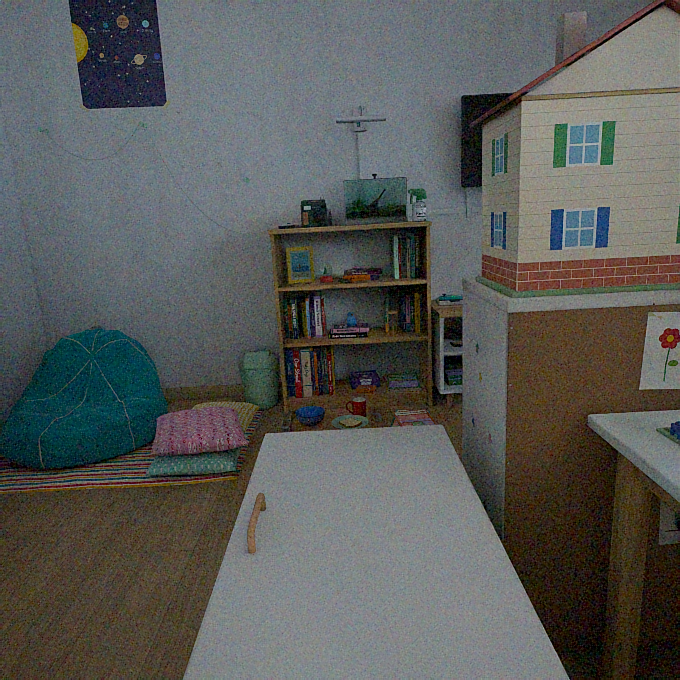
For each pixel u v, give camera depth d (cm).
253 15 253.4
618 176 92.4
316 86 260.9
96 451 215.3
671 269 96.3
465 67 259.3
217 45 256.4
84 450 213.4
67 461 213.1
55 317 287.3
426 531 84.8
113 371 246.0
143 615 134.0
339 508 92.9
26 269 275.5
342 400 268.8
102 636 127.8
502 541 106.8
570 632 111.5
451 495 95.1
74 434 213.3
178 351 292.2
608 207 93.6
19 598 142.7
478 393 119.2
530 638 62.8
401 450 114.2
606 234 94.7
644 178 92.5
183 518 177.2
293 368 263.3
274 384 275.0
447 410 260.1
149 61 257.6
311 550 81.6
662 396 99.3
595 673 110.5
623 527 95.1
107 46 256.0
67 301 285.3
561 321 95.8
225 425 206.8
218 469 201.4
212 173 270.3
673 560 107.6
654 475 77.6
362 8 253.0
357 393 269.3
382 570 76.1
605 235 94.8
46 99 261.6
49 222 275.5
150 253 279.6
